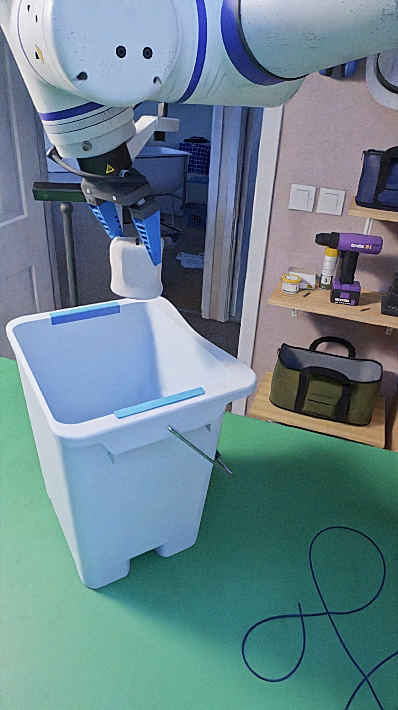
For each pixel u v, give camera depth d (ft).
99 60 1.069
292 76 1.184
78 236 8.855
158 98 1.316
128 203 1.738
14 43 1.383
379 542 2.625
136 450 1.911
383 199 4.419
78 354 2.605
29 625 2.112
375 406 5.860
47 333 2.457
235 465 3.115
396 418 5.516
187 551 2.513
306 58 1.056
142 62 1.116
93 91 1.104
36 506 2.719
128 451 1.890
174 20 1.105
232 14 1.127
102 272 9.327
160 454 2.002
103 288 9.503
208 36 1.200
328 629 2.173
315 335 6.027
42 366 2.522
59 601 2.223
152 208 1.773
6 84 5.328
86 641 2.067
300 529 2.681
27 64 1.388
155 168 14.966
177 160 15.311
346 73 4.401
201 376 2.293
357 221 5.205
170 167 15.277
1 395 3.648
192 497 2.296
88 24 1.020
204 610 2.227
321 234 4.817
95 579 2.242
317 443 3.355
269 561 2.485
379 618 2.230
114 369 2.770
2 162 5.520
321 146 4.971
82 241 8.921
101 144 1.601
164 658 2.023
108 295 9.602
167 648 2.061
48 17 1.002
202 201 20.128
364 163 4.473
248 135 9.754
